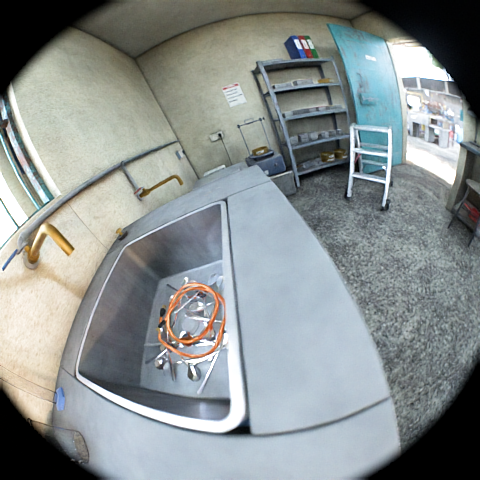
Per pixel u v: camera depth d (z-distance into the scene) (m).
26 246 0.162
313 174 2.046
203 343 0.319
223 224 0.296
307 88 1.288
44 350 0.139
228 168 1.445
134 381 0.255
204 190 0.483
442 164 0.927
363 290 0.776
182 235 0.431
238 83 1.299
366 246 0.968
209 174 1.546
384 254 0.845
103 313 0.283
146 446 0.053
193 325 0.368
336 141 1.775
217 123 1.650
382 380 0.054
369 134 1.210
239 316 0.157
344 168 1.879
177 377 0.269
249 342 0.132
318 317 0.123
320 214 1.421
